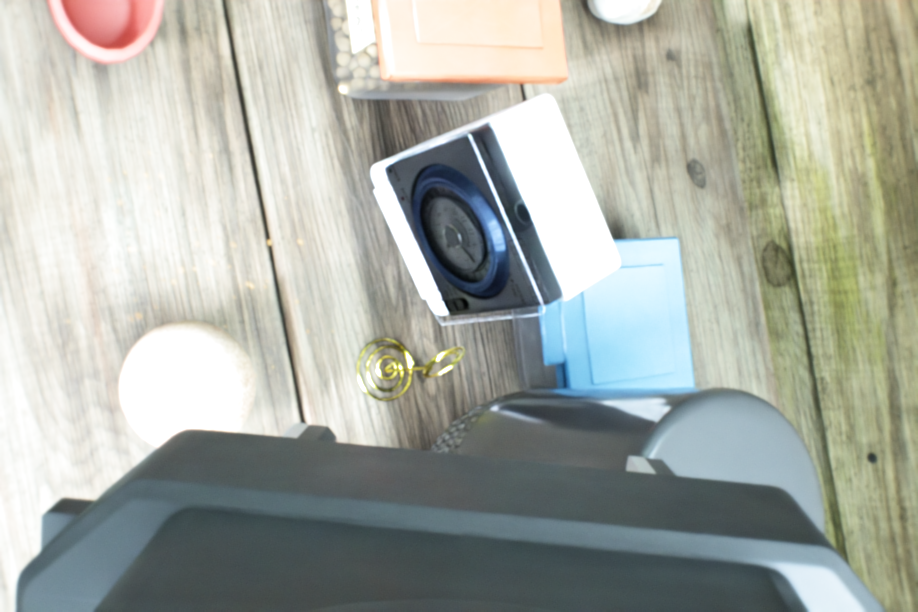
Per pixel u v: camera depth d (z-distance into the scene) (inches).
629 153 29.75
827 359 32.04
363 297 24.70
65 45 21.33
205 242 22.66
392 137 25.46
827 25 30.18
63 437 20.76
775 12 31.49
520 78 23.38
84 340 21.12
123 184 21.78
